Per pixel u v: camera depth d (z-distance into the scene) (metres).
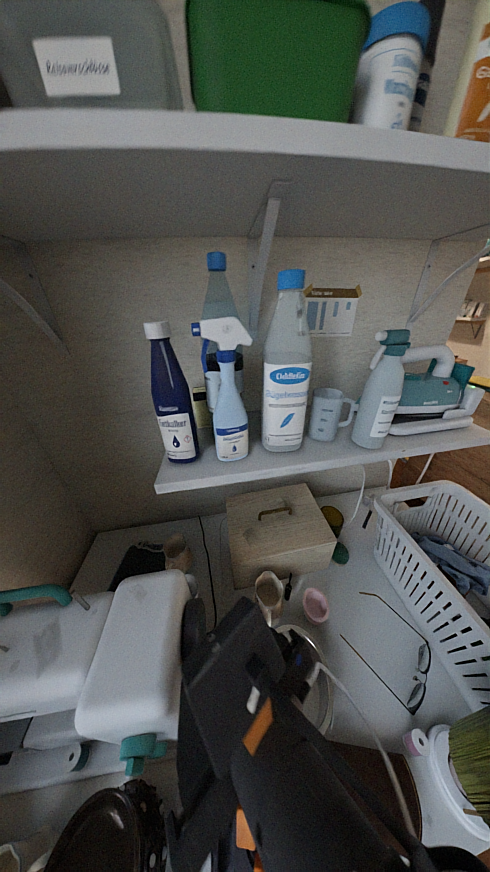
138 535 0.674
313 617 0.443
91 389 0.486
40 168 0.179
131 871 0.194
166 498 0.694
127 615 0.260
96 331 0.431
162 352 0.296
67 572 0.579
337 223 0.347
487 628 0.298
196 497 0.714
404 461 2.085
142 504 0.690
